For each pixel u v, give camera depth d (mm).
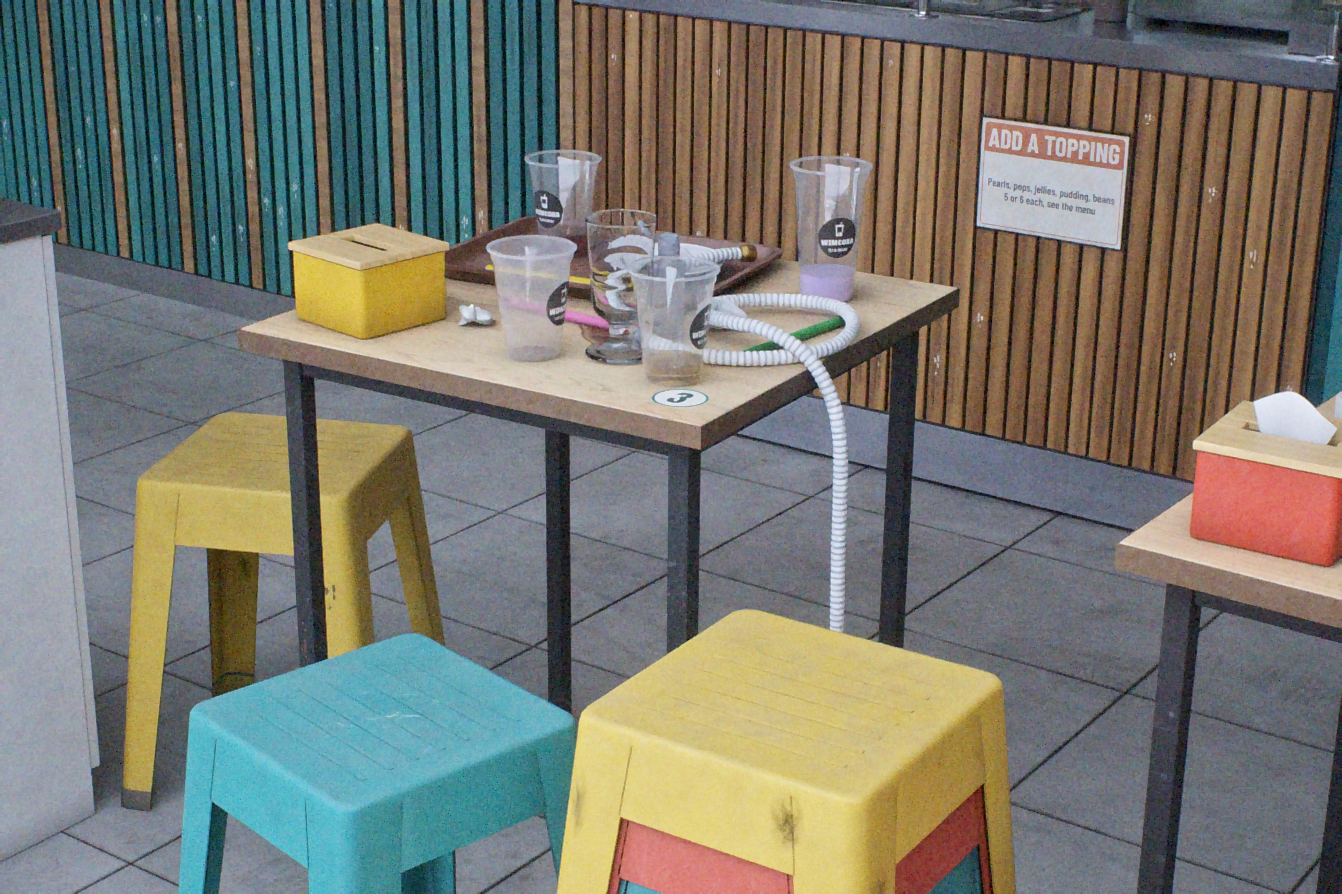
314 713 2117
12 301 2541
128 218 5123
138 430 4240
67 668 2730
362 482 2724
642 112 4132
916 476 3992
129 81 4983
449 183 4479
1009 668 3258
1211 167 3487
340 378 2391
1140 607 3473
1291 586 1748
